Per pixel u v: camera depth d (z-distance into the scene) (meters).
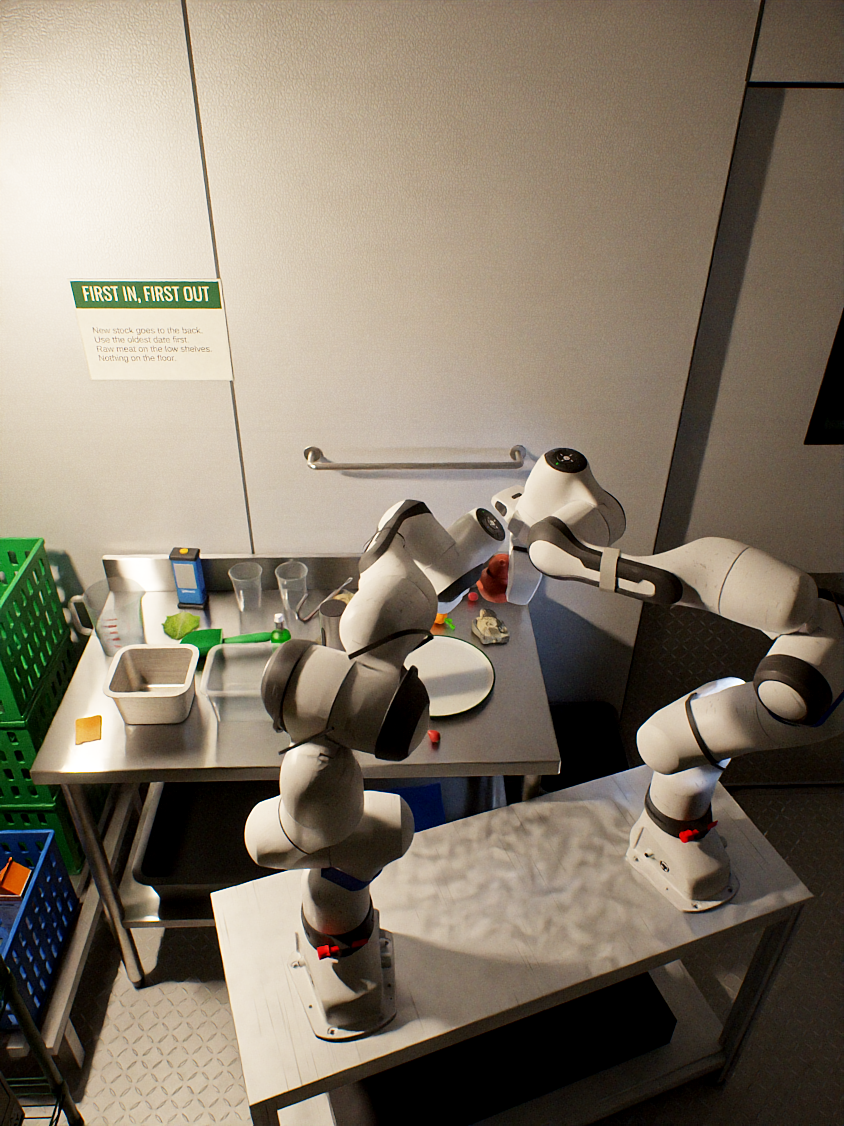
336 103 1.571
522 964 1.486
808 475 2.105
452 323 1.817
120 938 2.060
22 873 1.979
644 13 1.508
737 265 1.803
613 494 2.076
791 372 1.947
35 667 2.038
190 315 1.783
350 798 1.085
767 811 2.694
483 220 1.699
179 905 2.067
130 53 1.514
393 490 2.047
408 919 1.553
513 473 2.032
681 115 1.604
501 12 1.500
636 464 2.031
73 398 1.882
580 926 1.547
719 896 1.591
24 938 1.851
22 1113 1.760
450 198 1.673
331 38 1.512
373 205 1.675
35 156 1.603
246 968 1.473
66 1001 1.952
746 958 2.290
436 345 1.844
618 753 2.333
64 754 1.704
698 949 1.560
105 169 1.620
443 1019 1.406
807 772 2.739
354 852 1.261
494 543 1.415
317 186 1.651
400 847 1.275
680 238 1.733
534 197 1.678
